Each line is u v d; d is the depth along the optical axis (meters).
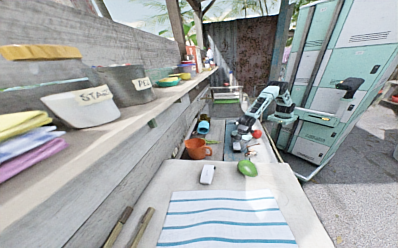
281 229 0.386
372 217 1.018
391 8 0.648
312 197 1.186
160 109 0.318
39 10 0.260
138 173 0.532
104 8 5.102
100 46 0.381
